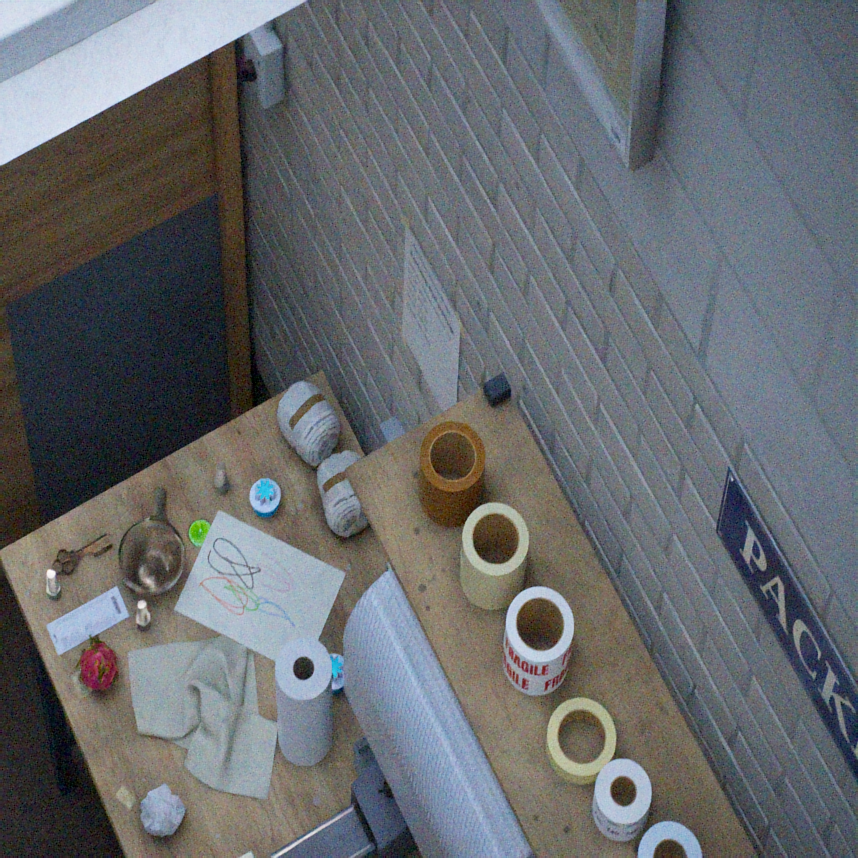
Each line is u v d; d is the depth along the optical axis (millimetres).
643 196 3546
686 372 3619
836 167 2987
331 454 5271
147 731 4967
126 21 2332
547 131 3802
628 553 4095
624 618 4091
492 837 4176
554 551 4142
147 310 5719
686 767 3977
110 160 5296
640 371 3783
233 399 6111
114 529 5181
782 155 3105
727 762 3991
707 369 3544
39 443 5835
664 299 3605
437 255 4487
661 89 3371
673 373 3662
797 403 3308
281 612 5104
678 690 4097
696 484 3725
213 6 2358
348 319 5167
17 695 5996
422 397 4873
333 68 4684
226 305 5849
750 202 3236
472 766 4219
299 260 5371
